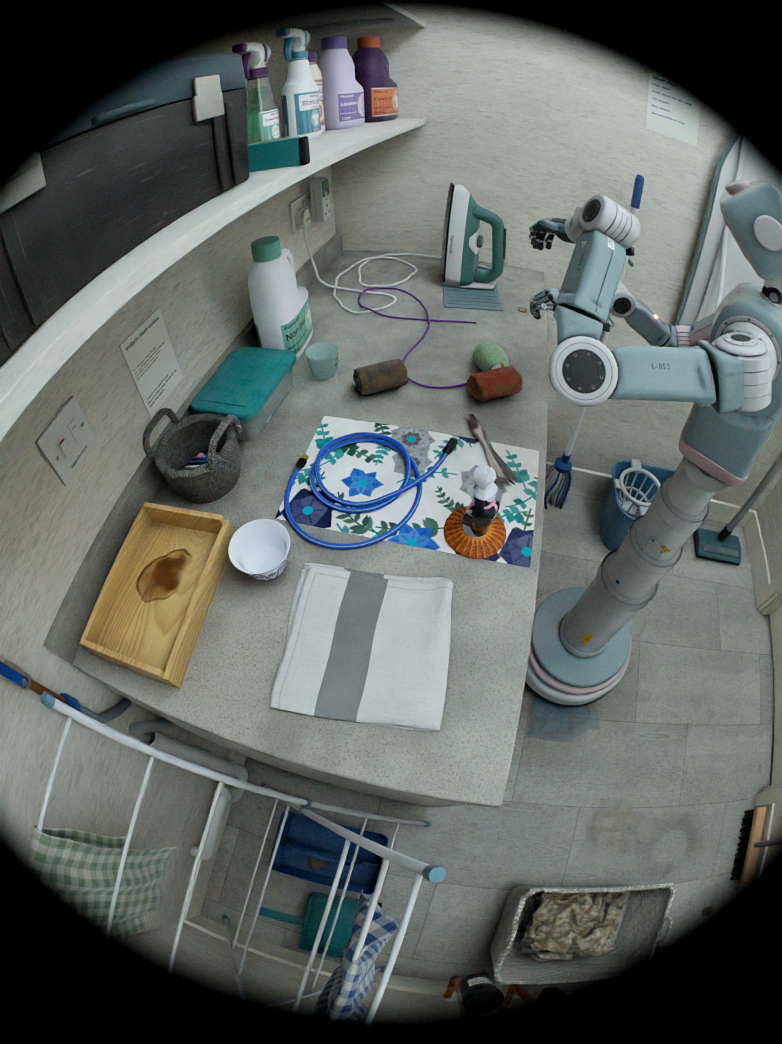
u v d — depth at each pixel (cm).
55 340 20.3
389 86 72.8
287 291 77.8
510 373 79.1
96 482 57.9
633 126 71.8
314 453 75.3
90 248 23.4
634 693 134.5
